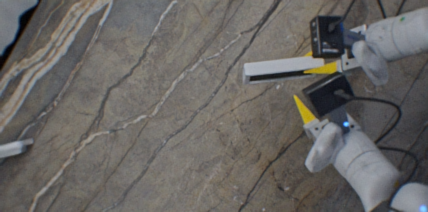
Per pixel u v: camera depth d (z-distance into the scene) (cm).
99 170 118.0
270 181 117.7
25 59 122.3
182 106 120.6
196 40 123.3
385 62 79.8
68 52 122.6
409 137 119.6
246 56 122.7
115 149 118.8
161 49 122.9
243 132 119.6
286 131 119.7
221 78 121.7
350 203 117.0
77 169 118.0
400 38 75.6
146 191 117.2
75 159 118.4
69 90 121.1
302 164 118.4
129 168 118.1
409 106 120.8
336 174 118.1
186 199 117.0
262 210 116.6
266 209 116.7
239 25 124.0
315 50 76.4
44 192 117.1
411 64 122.5
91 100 120.7
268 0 125.1
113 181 117.6
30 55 122.5
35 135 119.3
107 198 116.9
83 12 124.3
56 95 120.9
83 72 121.8
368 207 68.2
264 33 123.7
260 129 119.7
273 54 122.8
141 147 118.9
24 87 121.2
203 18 124.2
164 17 124.2
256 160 118.5
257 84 121.5
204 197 117.1
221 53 122.8
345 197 117.2
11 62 122.2
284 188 117.5
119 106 120.5
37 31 123.5
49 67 122.0
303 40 123.4
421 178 118.0
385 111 120.6
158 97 120.9
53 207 116.5
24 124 119.7
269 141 119.3
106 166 118.1
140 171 118.0
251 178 117.8
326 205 116.9
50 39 123.2
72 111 120.3
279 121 120.1
